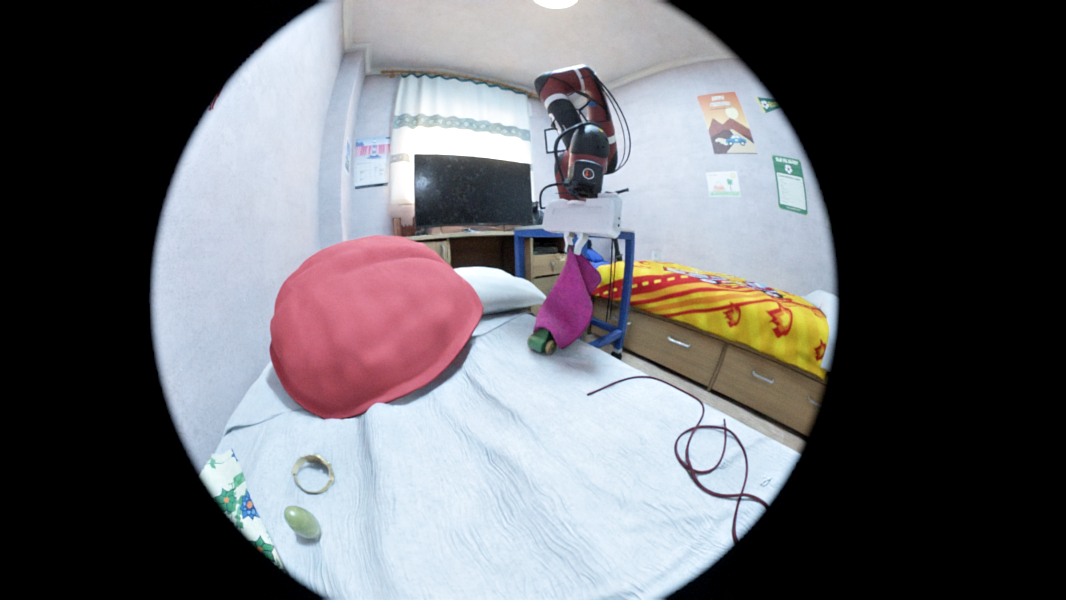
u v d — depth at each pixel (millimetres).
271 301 510
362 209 1459
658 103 1039
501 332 576
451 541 109
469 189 1475
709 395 643
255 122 219
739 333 524
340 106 848
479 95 1506
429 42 858
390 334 310
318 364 244
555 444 226
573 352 451
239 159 222
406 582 50
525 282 722
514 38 887
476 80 1484
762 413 352
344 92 813
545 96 493
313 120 663
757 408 373
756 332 440
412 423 266
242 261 339
